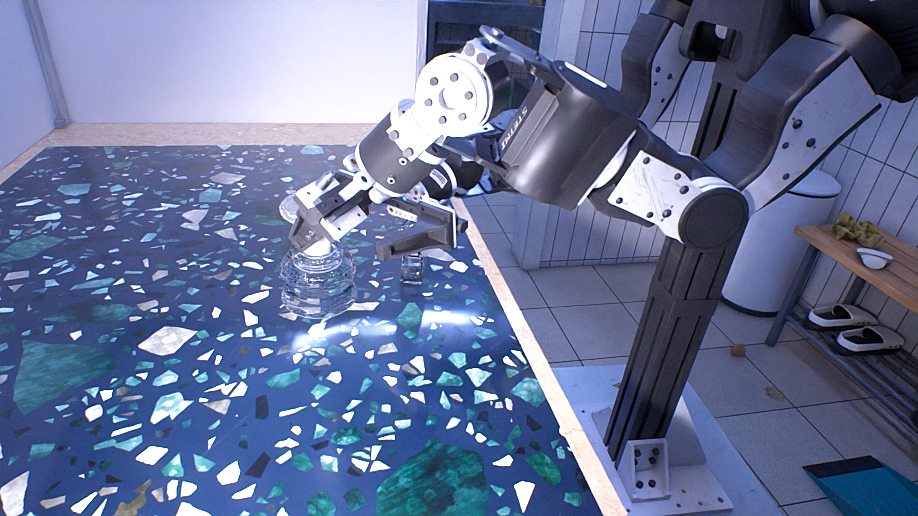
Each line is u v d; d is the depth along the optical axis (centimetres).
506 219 269.0
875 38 37.8
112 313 65.0
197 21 117.4
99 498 44.3
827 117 40.2
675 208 42.2
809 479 145.0
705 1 55.8
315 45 125.0
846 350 167.5
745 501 82.3
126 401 53.5
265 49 123.2
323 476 47.9
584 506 47.2
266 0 118.2
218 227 85.2
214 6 116.7
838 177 200.3
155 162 105.7
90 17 112.7
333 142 123.1
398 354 62.6
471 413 55.6
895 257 163.2
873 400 173.9
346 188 41.6
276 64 125.4
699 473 85.0
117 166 102.8
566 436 54.0
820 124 40.5
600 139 39.6
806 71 39.3
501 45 36.5
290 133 126.3
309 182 102.7
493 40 36.3
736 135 45.3
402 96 135.4
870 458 152.4
